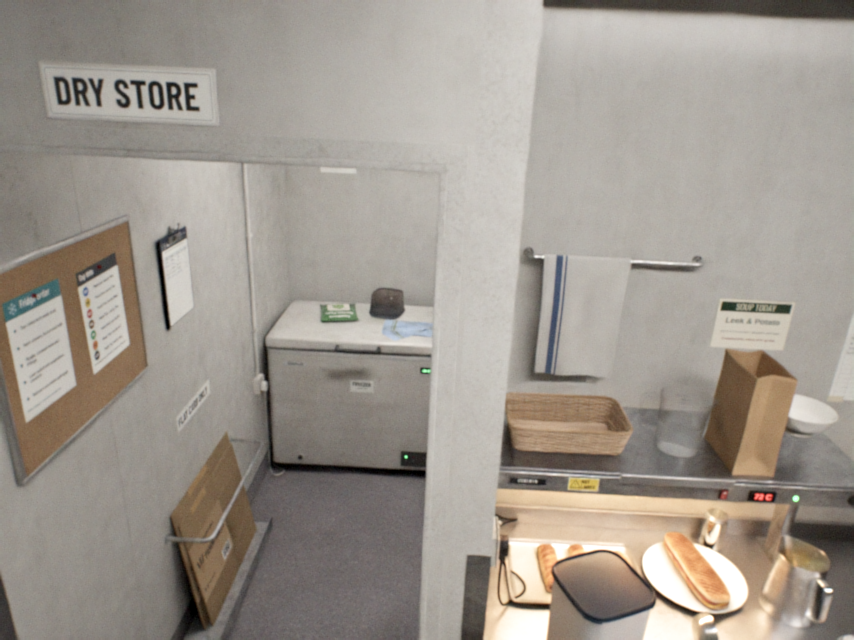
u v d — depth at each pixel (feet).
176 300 7.506
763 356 5.037
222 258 9.130
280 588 9.290
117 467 6.422
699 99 4.958
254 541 10.031
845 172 5.118
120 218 6.146
